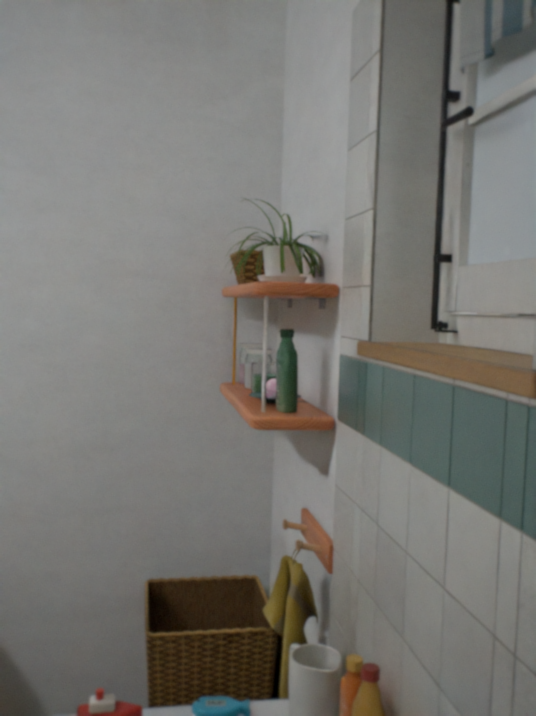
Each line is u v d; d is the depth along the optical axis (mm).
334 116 1701
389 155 1376
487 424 910
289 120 2234
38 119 2202
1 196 2202
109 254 2271
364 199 1433
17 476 2280
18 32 2171
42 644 2339
